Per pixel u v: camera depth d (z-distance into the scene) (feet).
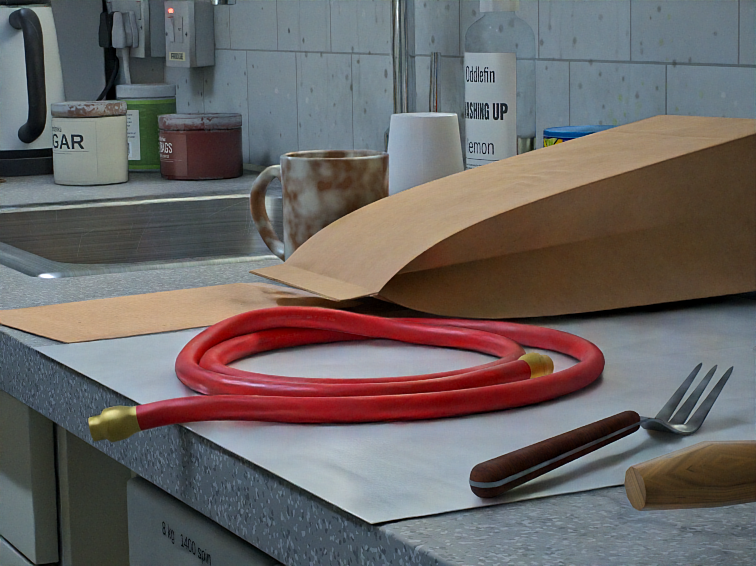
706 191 4.084
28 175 7.739
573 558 2.281
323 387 3.117
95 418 3.036
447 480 2.648
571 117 5.650
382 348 3.675
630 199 4.020
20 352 3.864
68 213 6.456
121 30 8.569
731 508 2.492
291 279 4.072
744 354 3.544
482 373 3.182
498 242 3.962
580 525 2.424
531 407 3.115
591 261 4.031
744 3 4.875
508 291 3.941
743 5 4.879
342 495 2.577
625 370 3.412
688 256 4.083
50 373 3.686
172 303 4.265
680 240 4.094
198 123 7.349
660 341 3.695
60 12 8.997
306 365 3.516
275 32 7.530
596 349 3.398
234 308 4.184
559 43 5.676
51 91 7.803
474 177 4.288
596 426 2.734
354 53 6.915
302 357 3.597
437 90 5.936
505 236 3.948
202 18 8.065
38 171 7.718
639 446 2.829
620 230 4.074
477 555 2.301
